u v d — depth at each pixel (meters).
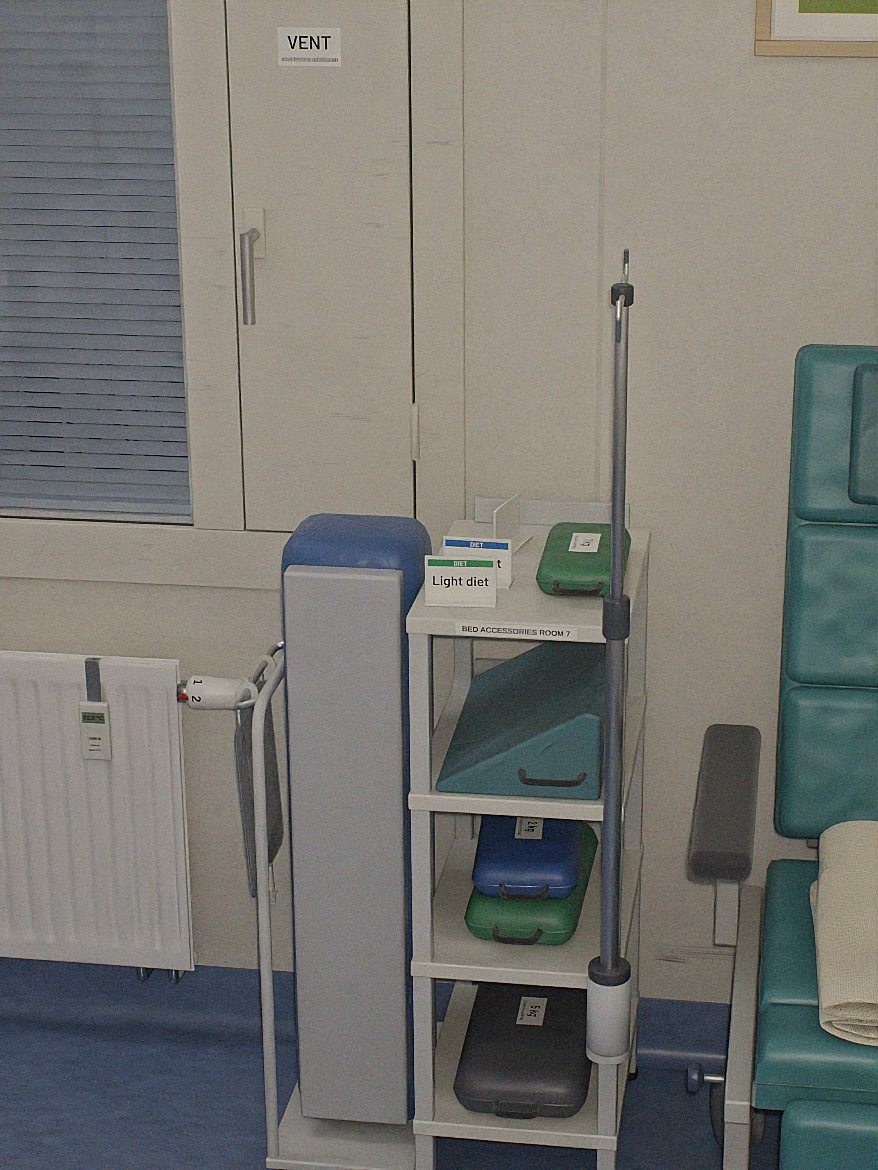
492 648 3.298
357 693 2.936
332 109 3.058
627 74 2.998
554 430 3.175
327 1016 3.103
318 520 2.998
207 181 3.121
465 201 3.088
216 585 3.319
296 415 3.209
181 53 3.068
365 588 2.886
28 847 3.419
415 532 2.969
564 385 3.151
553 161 3.051
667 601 3.233
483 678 3.211
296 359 3.182
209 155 3.109
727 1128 2.691
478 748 2.942
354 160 3.076
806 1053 2.559
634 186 3.046
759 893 3.076
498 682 3.156
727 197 3.031
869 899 2.729
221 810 3.454
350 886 3.031
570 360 3.138
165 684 3.291
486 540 2.917
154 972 3.564
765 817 3.319
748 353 3.097
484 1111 3.065
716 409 3.129
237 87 3.068
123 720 3.329
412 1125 3.199
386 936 3.048
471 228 3.099
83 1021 3.584
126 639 3.384
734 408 3.125
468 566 2.853
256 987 3.544
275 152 3.089
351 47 3.027
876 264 3.030
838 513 2.953
